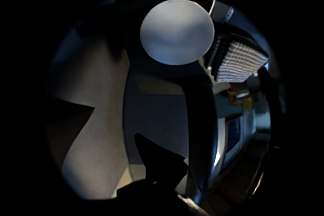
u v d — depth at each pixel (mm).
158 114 635
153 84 314
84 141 119
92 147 152
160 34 79
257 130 1550
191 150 240
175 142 611
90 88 172
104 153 218
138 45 106
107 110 325
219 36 54
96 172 108
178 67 202
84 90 139
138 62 164
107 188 101
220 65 106
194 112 247
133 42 95
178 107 686
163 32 75
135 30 67
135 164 514
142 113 608
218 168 667
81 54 70
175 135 625
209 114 212
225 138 797
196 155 210
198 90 239
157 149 72
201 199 114
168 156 63
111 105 375
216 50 91
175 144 607
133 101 612
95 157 146
